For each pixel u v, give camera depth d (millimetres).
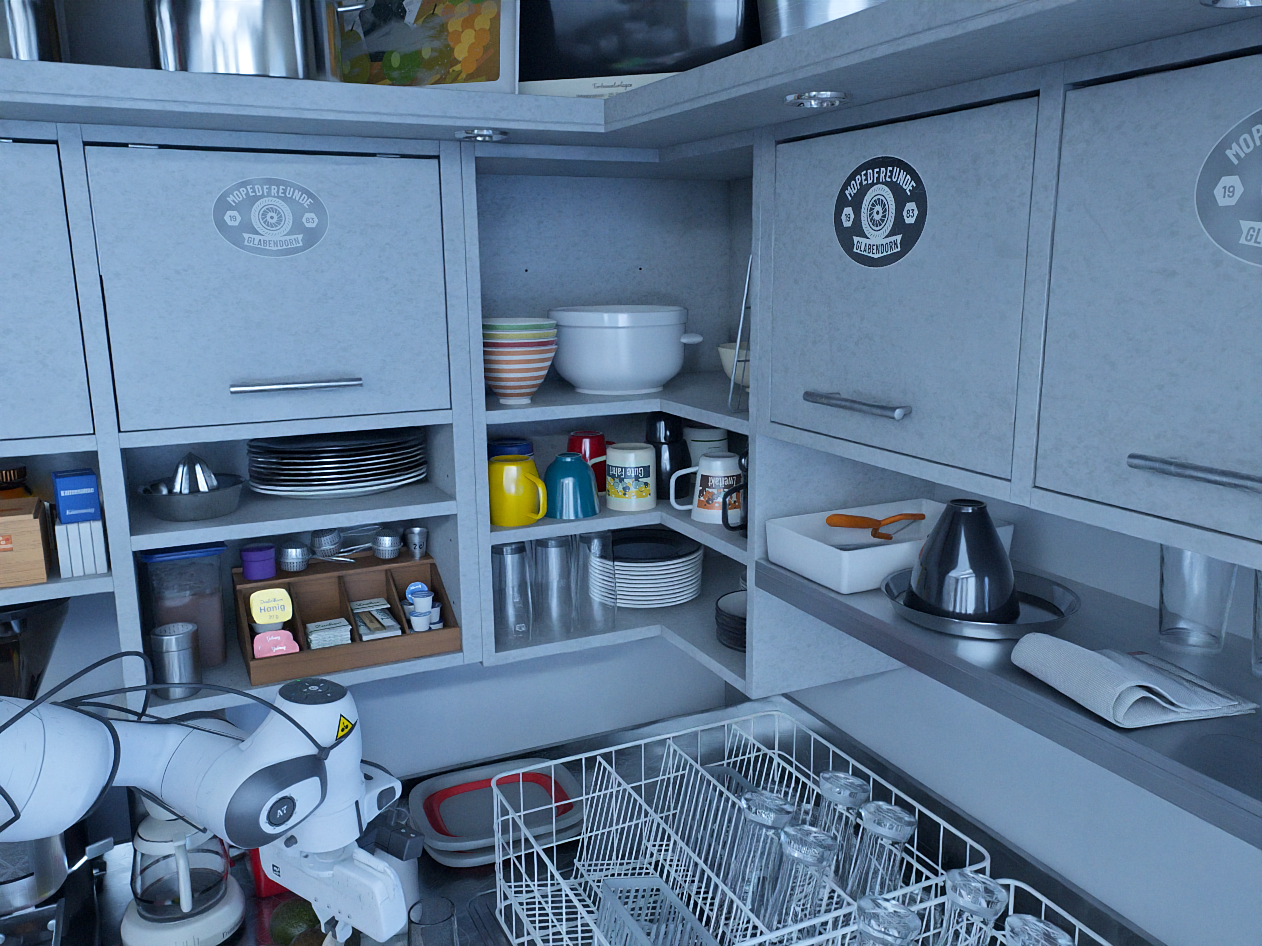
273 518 1381
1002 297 940
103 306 1260
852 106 1101
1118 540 1214
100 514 1312
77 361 1241
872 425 1124
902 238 1052
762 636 1403
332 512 1410
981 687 1013
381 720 1802
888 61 847
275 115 1141
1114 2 663
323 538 1554
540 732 1940
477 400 1458
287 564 1541
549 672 1925
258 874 1552
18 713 809
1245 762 824
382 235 1362
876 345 1105
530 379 1514
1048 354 899
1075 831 1317
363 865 1135
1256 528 748
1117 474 848
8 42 1123
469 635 1518
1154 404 811
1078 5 669
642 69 1347
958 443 1008
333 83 1160
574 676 1949
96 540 1303
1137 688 884
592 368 1595
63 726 854
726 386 1716
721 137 1347
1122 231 822
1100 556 1239
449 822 1709
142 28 1466
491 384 1525
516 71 1326
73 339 1235
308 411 1363
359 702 1779
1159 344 802
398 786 1202
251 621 1494
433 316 1410
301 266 1327
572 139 1376
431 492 1524
